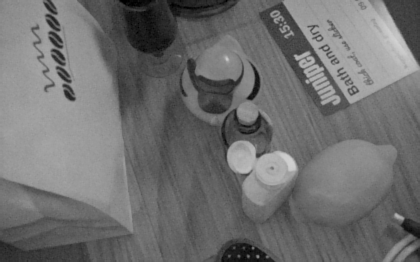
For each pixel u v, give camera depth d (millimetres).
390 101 504
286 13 539
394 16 1556
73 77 388
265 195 402
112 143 421
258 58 525
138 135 503
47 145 338
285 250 462
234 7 545
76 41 410
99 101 415
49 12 384
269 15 539
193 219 474
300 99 508
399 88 508
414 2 1569
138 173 491
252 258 446
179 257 464
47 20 379
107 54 460
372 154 417
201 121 505
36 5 371
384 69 514
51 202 376
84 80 403
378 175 411
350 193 411
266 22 536
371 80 510
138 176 490
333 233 465
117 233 465
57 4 401
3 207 369
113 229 450
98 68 436
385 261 450
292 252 461
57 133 351
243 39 532
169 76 522
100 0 555
